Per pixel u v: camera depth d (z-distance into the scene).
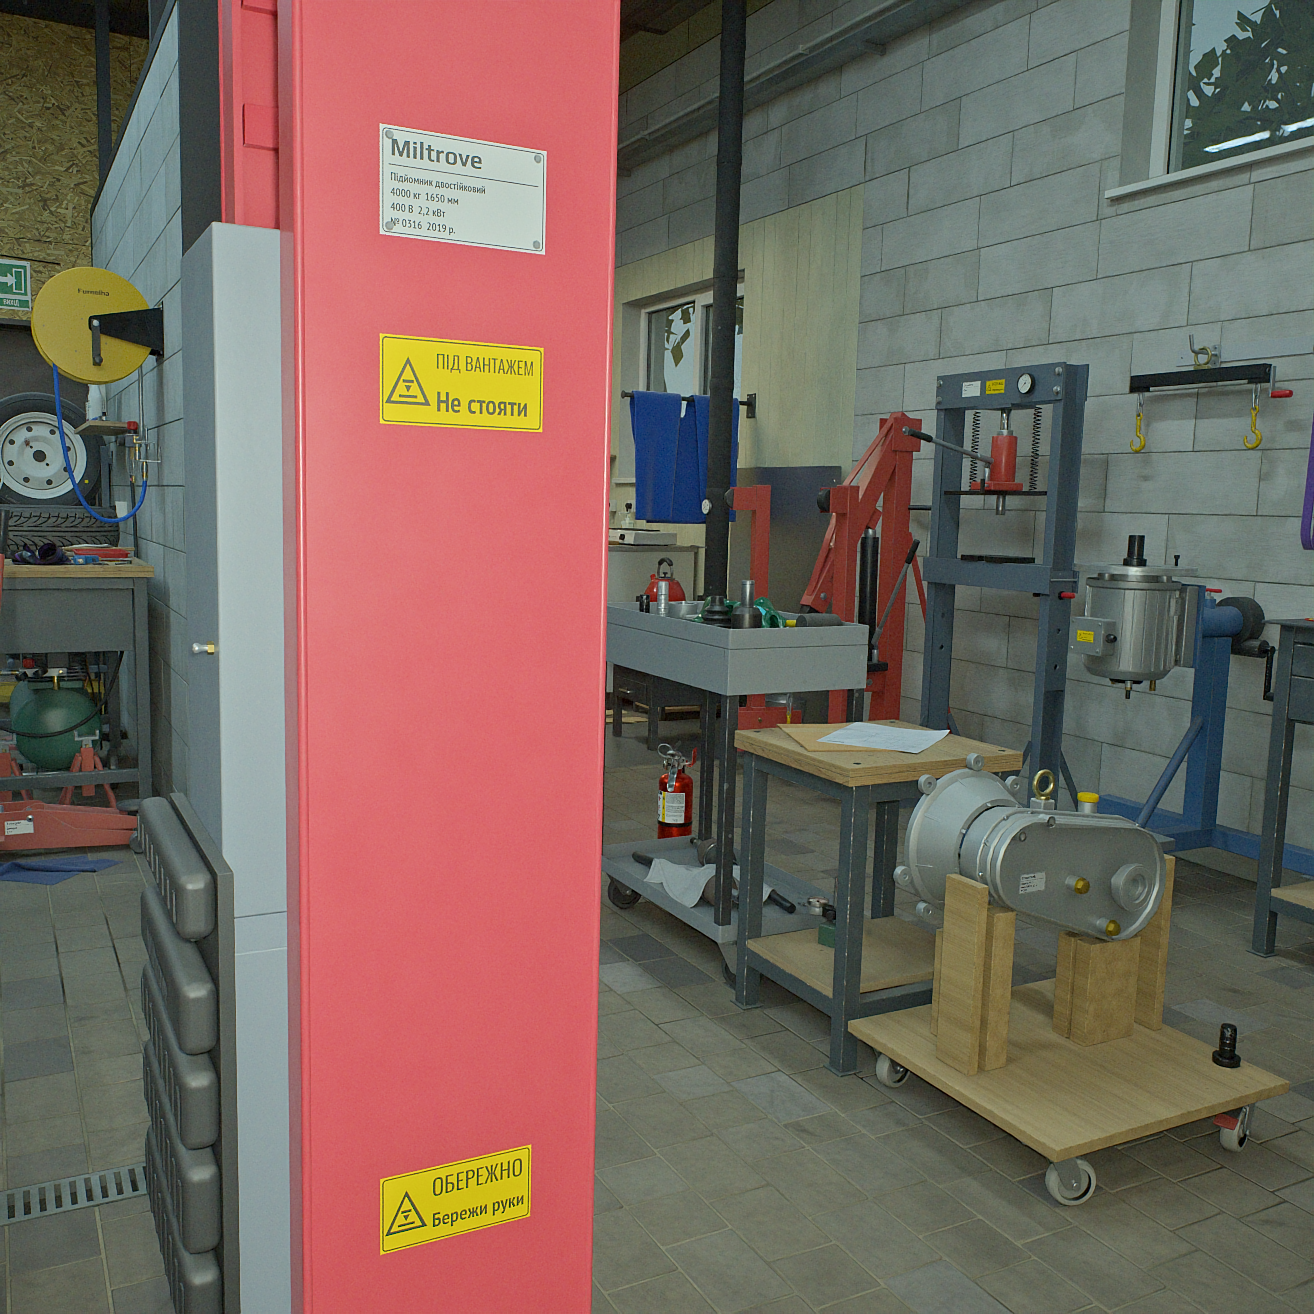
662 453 6.089
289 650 0.812
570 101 0.821
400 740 0.820
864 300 5.496
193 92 3.518
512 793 0.863
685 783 3.651
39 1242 1.855
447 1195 0.877
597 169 0.835
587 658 0.877
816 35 5.739
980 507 4.898
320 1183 0.832
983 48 4.797
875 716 5.132
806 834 4.291
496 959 0.872
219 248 0.784
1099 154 4.321
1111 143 4.274
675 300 7.240
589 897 0.901
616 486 7.722
